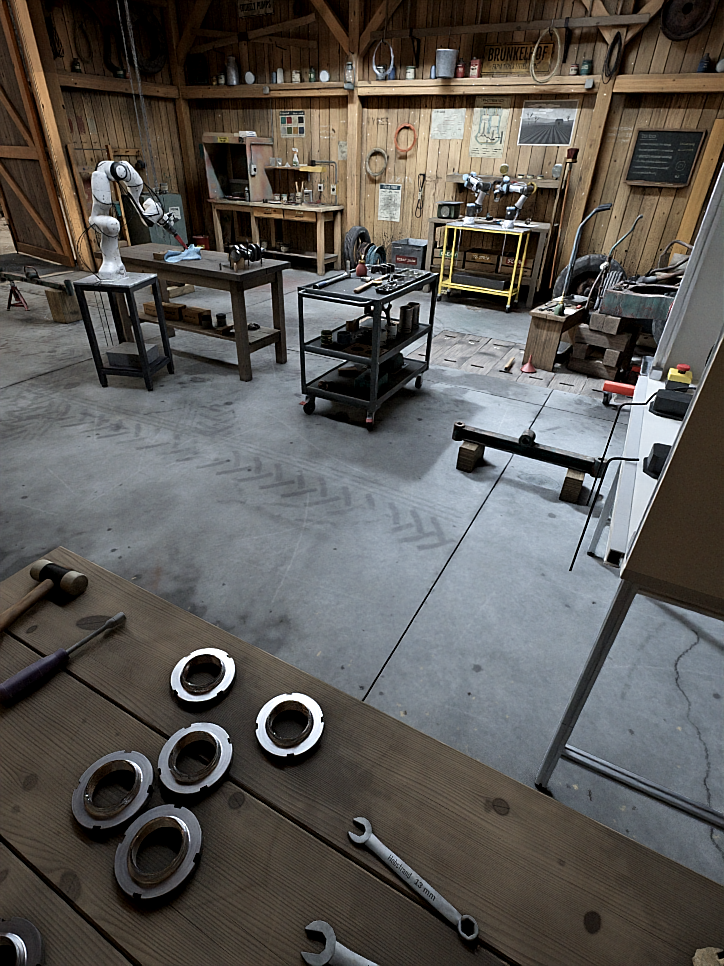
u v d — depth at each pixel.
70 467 2.869
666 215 5.559
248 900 0.550
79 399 3.623
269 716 0.704
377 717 0.732
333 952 0.510
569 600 2.115
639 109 5.249
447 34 5.578
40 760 0.667
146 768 0.650
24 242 7.964
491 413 3.610
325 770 0.667
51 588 0.896
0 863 0.571
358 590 2.131
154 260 3.821
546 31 5.117
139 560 2.247
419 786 0.654
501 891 0.562
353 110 6.451
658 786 1.287
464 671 1.813
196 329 4.093
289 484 2.784
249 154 6.997
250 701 0.747
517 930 0.534
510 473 2.941
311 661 1.831
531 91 5.500
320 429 3.335
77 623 0.859
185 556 2.277
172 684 0.753
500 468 2.985
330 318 5.503
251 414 3.493
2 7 5.699
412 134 6.385
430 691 1.742
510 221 5.529
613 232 5.866
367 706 0.746
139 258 3.872
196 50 7.014
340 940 0.524
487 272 6.123
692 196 5.302
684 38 4.836
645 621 2.030
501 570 2.256
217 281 3.642
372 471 2.919
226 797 0.636
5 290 6.160
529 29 5.228
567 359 4.611
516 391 3.956
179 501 2.625
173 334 4.840
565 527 2.529
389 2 5.742
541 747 1.587
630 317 3.912
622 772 1.316
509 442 2.826
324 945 0.520
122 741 0.692
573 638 1.949
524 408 3.696
